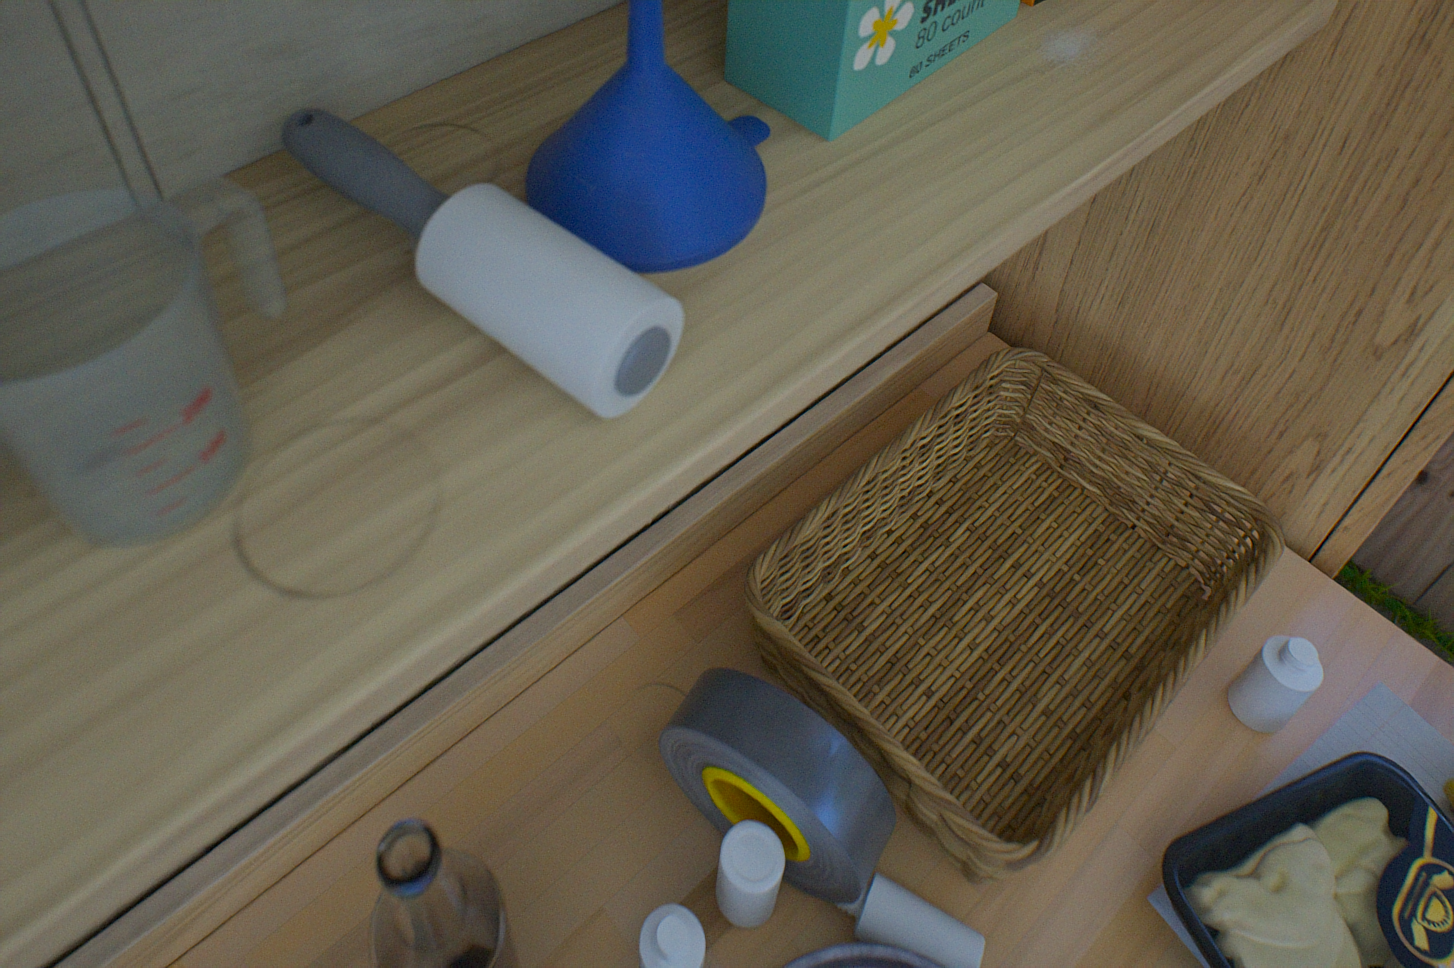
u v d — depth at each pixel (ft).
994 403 2.946
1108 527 2.802
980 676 2.521
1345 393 2.534
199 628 1.160
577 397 1.312
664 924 1.931
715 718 2.060
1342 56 2.219
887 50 1.757
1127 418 2.711
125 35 1.512
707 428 1.351
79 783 1.043
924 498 2.882
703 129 1.571
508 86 1.905
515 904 2.196
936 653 2.562
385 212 1.532
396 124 1.825
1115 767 2.090
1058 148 1.764
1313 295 2.494
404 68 1.859
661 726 2.458
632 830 2.297
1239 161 2.500
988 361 2.842
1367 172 2.278
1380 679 2.527
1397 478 2.526
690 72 1.934
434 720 2.320
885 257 1.577
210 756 1.061
